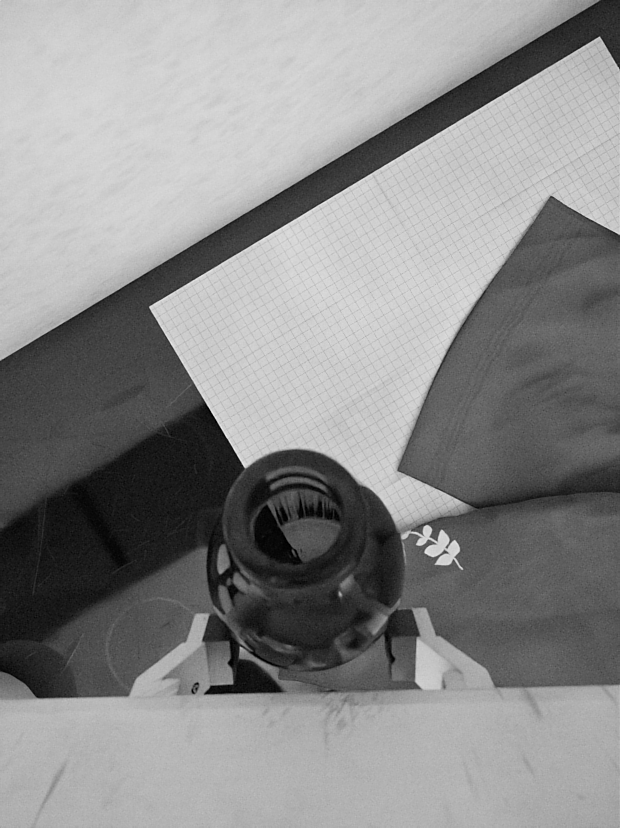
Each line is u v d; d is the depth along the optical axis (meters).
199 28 0.158
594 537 0.277
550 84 0.290
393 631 0.171
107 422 0.294
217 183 0.247
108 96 0.163
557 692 0.134
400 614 0.180
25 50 0.134
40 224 0.203
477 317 0.289
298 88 0.213
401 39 0.221
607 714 0.126
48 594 0.295
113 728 0.127
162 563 0.294
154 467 0.294
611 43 0.290
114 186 0.206
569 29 0.290
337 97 0.235
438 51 0.246
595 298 0.287
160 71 0.165
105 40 0.144
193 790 0.111
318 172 0.292
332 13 0.184
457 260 0.291
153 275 0.293
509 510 0.276
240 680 0.295
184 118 0.192
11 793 0.112
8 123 0.152
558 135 0.290
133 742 0.123
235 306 0.292
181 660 0.160
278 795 0.110
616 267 0.287
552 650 0.290
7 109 0.148
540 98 0.290
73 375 0.294
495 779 0.111
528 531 0.272
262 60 0.186
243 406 0.293
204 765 0.117
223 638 0.171
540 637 0.289
